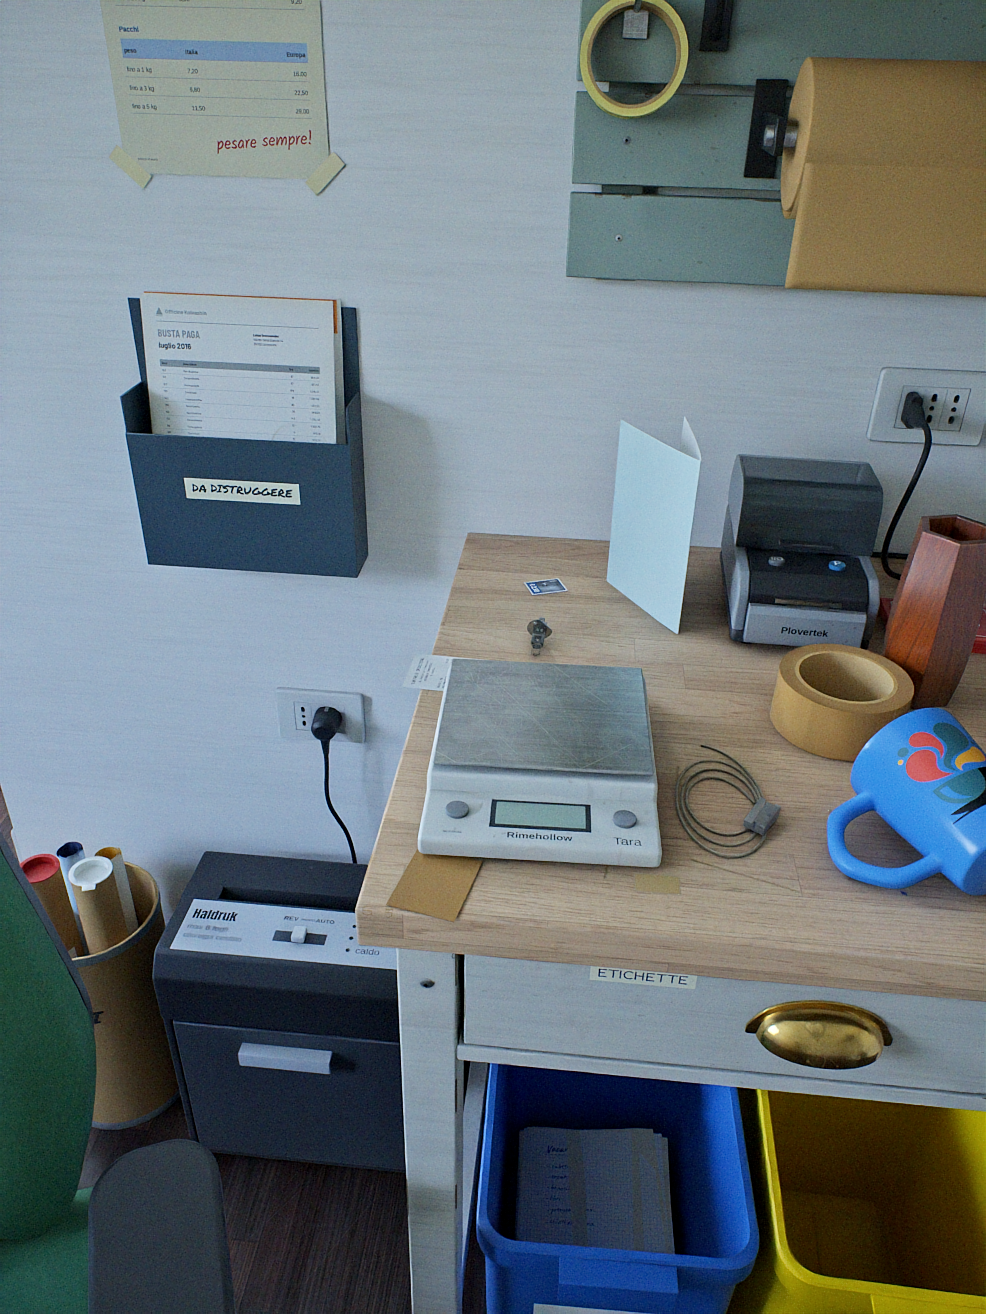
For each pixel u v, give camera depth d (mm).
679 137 929
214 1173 808
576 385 1085
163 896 1557
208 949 1264
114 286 1079
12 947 837
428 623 1257
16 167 1026
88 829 1498
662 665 936
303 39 941
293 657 1303
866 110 790
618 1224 1255
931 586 823
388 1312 1288
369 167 994
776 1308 1000
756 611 933
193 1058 1337
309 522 1131
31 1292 910
